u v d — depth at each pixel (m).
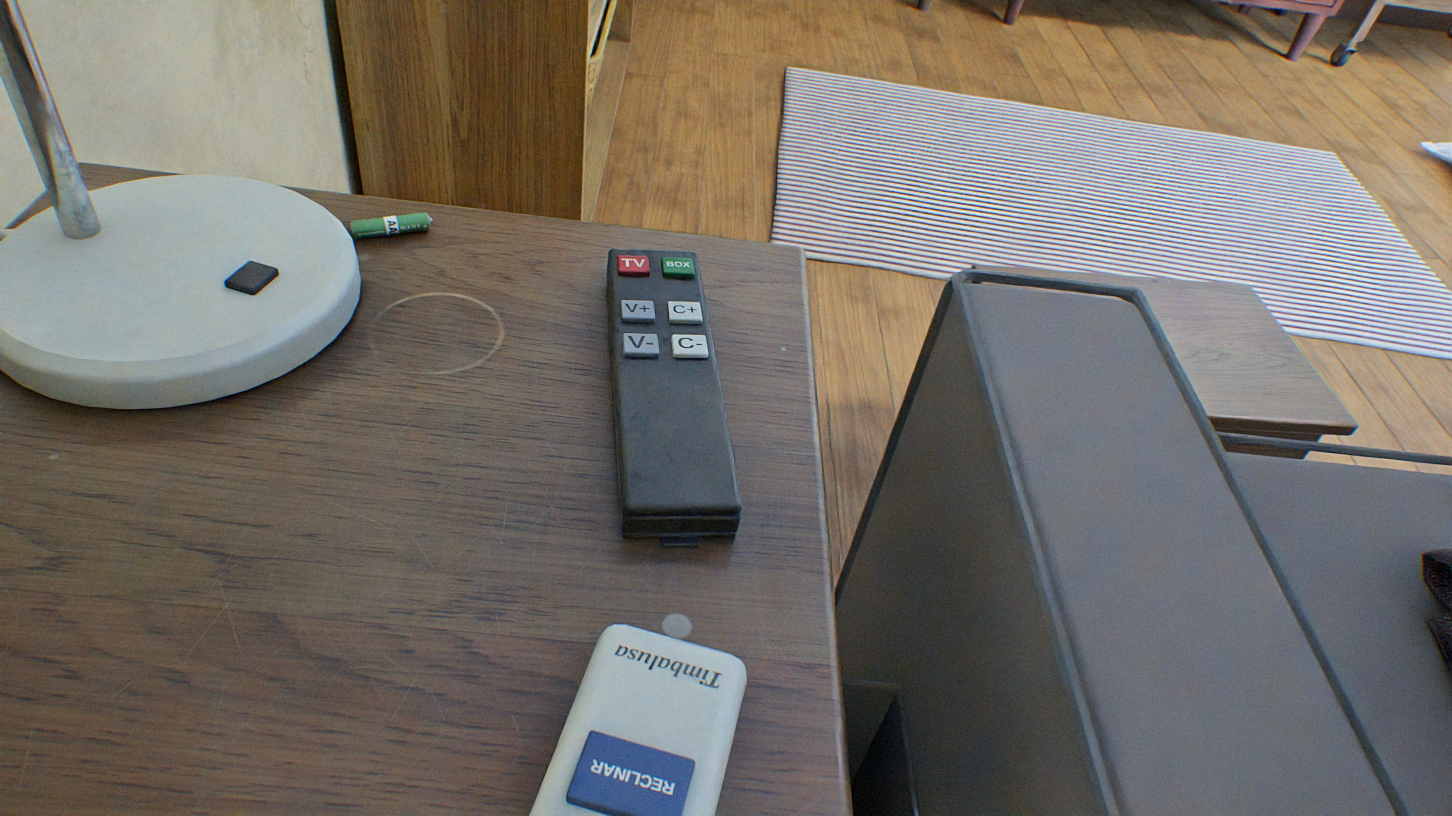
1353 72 2.685
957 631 0.514
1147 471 0.469
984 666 0.471
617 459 0.424
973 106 2.194
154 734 0.316
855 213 1.783
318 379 0.449
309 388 0.443
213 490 0.393
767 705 0.351
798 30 2.435
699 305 0.487
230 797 0.304
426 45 1.169
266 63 1.010
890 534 0.667
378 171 1.290
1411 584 0.605
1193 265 1.787
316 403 0.437
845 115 2.088
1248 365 1.114
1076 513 0.442
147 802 0.300
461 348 0.477
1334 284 1.796
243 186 0.514
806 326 0.525
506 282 0.521
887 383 1.435
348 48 1.174
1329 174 2.146
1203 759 0.355
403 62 1.184
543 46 1.165
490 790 0.315
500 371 0.468
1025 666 0.420
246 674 0.335
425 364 0.465
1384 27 3.026
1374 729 0.521
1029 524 0.431
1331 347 1.647
